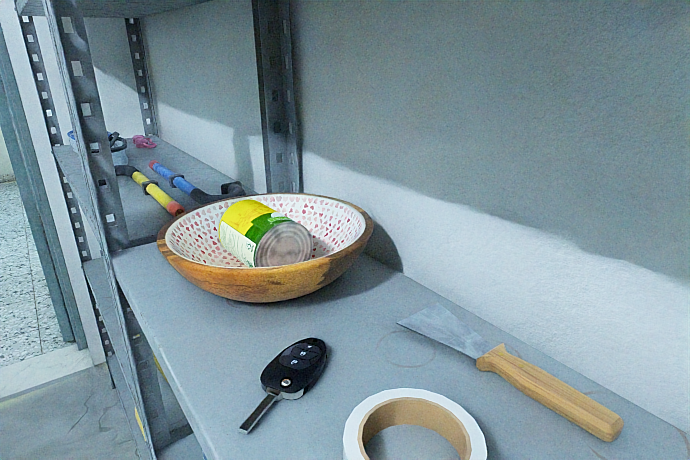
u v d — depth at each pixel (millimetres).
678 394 349
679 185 317
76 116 543
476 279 494
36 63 1259
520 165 417
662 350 352
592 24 340
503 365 385
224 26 885
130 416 1358
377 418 332
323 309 496
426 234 543
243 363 413
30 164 1562
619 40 327
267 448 325
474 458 287
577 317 405
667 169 321
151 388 770
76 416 1519
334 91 632
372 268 585
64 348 1864
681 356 341
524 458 315
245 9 796
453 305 500
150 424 765
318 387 383
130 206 824
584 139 364
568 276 403
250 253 500
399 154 550
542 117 389
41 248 1727
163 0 848
